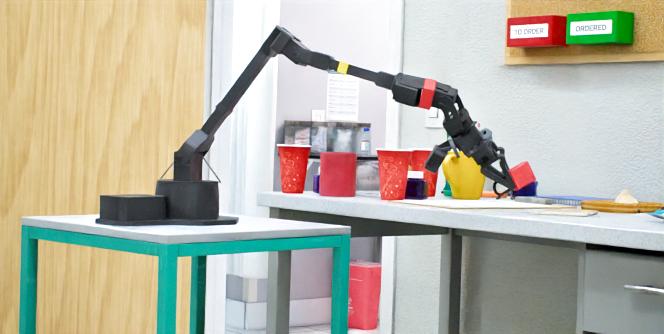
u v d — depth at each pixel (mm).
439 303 3355
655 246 2117
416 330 3529
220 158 4473
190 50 4319
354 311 6909
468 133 2512
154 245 2317
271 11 6465
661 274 2144
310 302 6983
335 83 7053
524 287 3217
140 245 2345
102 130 4130
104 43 4124
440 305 3352
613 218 2414
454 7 3426
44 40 3998
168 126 4277
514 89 3251
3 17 3914
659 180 2898
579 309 2288
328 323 7062
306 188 6959
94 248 4126
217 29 4434
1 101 3919
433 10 3490
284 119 6856
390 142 3604
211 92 4433
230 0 4477
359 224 3152
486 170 2504
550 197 2904
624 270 2204
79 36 4070
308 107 6949
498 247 3289
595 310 2253
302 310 6952
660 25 2882
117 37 4151
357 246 7185
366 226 3165
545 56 3152
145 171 4230
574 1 3079
